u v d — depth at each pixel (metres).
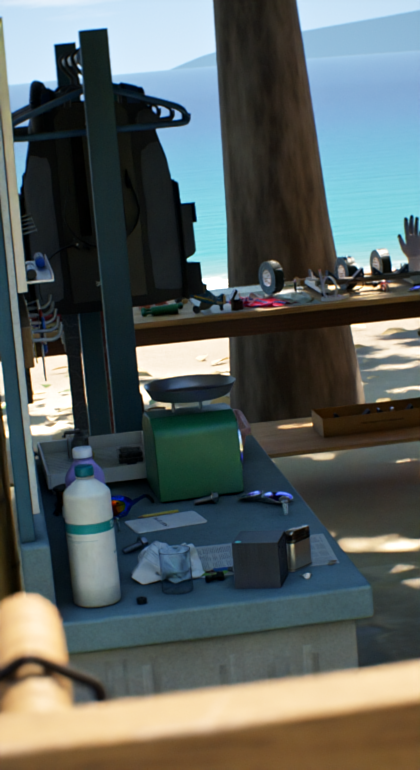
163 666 3.026
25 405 2.917
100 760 0.289
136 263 4.697
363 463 7.572
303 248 8.058
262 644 3.043
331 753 0.295
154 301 4.722
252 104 7.947
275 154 7.976
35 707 0.347
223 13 7.945
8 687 0.358
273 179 7.996
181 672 3.032
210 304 6.792
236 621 3.008
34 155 4.638
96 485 3.017
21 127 5.350
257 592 3.049
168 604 3.024
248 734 0.292
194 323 6.752
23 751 0.288
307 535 3.171
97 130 4.212
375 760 0.296
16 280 2.911
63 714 0.301
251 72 7.923
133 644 2.991
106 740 0.289
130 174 4.669
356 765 0.296
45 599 2.957
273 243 8.041
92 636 2.979
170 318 6.718
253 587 3.071
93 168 4.227
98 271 4.686
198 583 3.132
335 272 7.148
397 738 0.296
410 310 6.857
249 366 8.195
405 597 5.666
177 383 3.872
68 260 4.673
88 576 3.021
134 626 2.986
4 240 2.874
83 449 3.135
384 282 6.934
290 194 8.007
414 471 7.347
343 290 7.086
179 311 6.887
